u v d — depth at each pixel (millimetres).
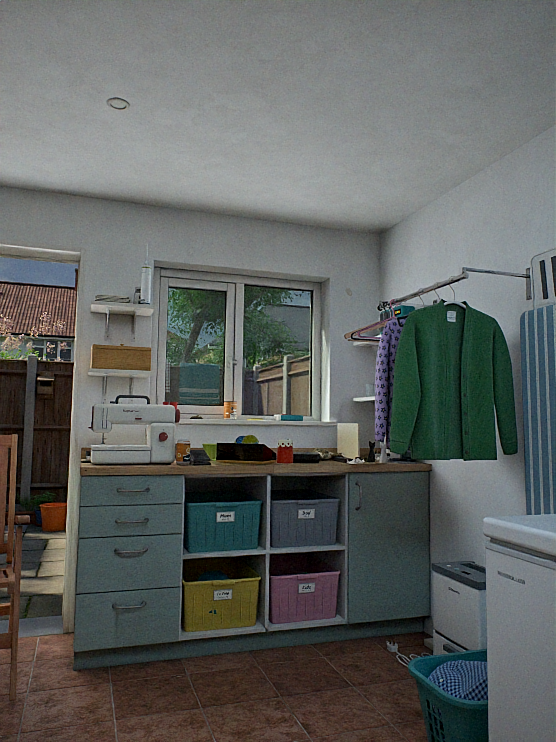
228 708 2255
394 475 3074
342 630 2986
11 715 2177
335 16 1778
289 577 2887
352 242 3746
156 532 2668
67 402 6799
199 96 2226
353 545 2968
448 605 2441
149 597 2635
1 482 2809
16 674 2324
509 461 2565
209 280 3581
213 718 2177
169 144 2616
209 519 2796
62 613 3202
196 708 2254
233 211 3434
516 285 2571
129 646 2657
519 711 1519
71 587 3056
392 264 3633
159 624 2639
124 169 2883
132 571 2621
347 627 2996
